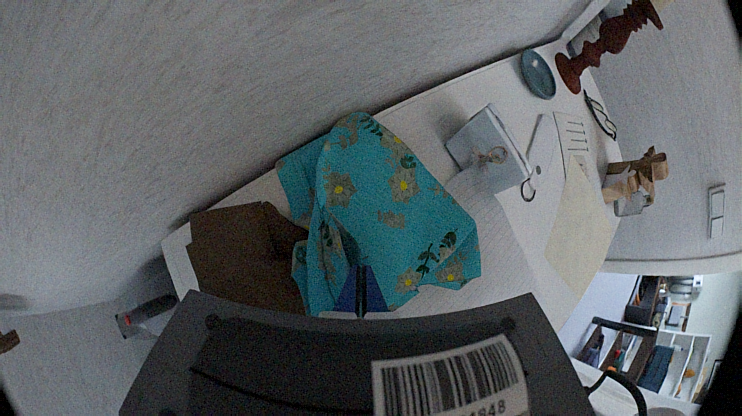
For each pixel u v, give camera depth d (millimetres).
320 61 129
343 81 163
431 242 179
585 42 173
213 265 184
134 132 77
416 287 190
